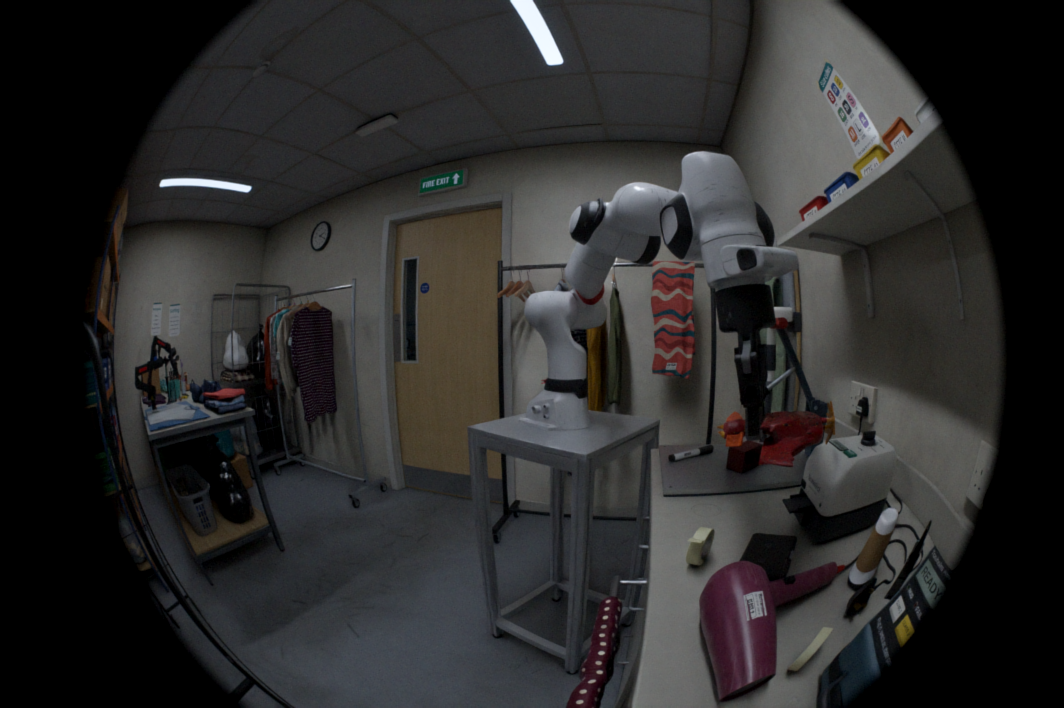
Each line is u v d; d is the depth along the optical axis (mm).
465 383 2622
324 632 922
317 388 2554
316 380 2546
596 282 1010
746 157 1526
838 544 343
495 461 2612
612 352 1840
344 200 2729
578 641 930
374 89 1294
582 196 2267
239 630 444
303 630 854
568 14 867
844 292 775
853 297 717
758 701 101
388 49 958
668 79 1328
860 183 314
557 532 1443
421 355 2692
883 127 207
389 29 790
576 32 1012
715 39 834
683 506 629
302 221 2885
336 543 1775
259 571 1141
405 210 2557
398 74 1216
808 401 722
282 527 1748
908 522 227
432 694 742
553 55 1155
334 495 2460
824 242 684
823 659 97
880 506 320
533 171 2327
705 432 2189
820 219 534
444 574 1675
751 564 289
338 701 432
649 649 272
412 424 2756
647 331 2238
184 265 1771
